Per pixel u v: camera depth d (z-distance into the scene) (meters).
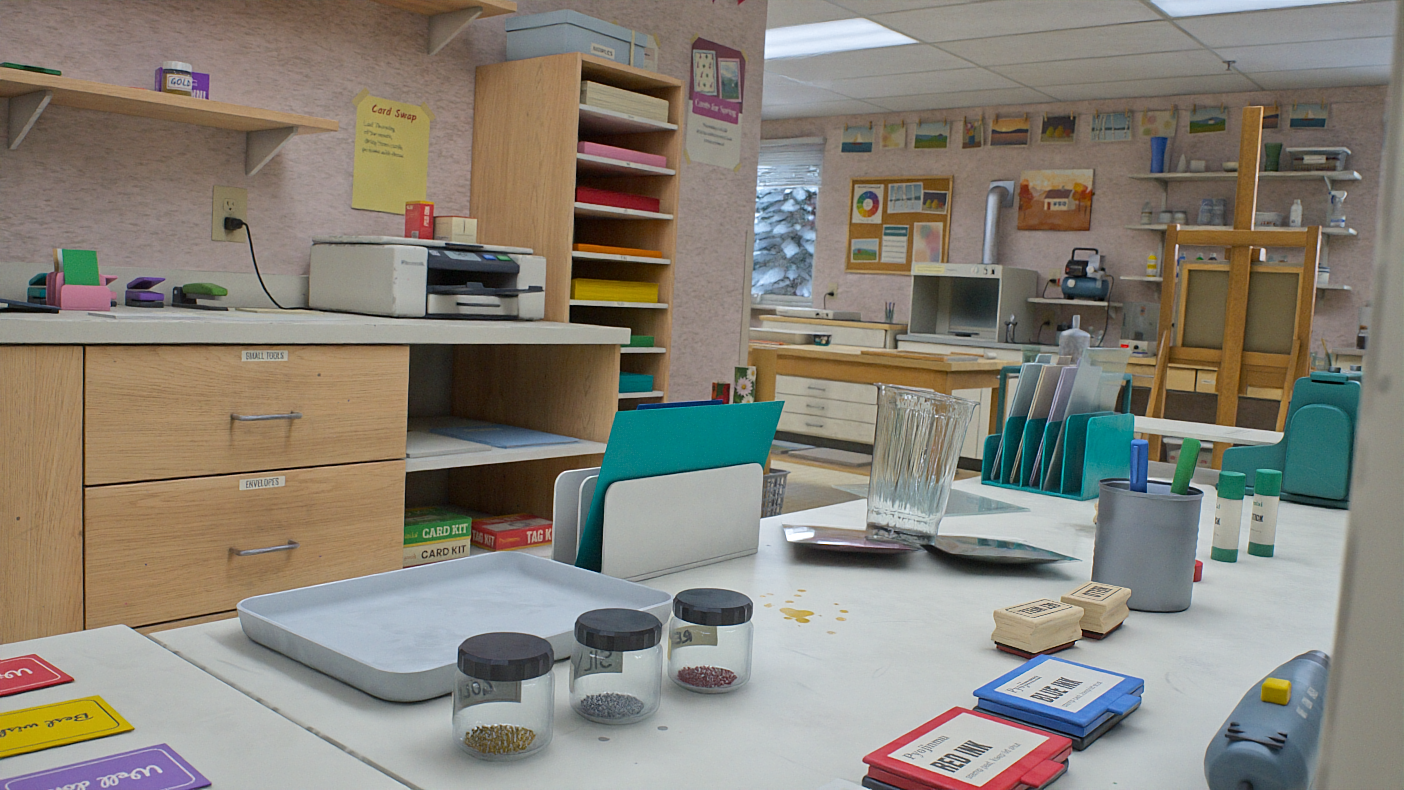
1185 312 4.515
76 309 1.956
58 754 0.464
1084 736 0.590
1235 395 4.333
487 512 2.911
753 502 0.998
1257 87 6.165
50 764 0.454
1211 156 6.432
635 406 3.154
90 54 2.229
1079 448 1.432
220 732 0.500
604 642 0.584
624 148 3.151
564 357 2.703
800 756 0.565
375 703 0.600
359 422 2.070
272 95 2.542
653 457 0.886
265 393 1.920
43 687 0.536
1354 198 5.953
